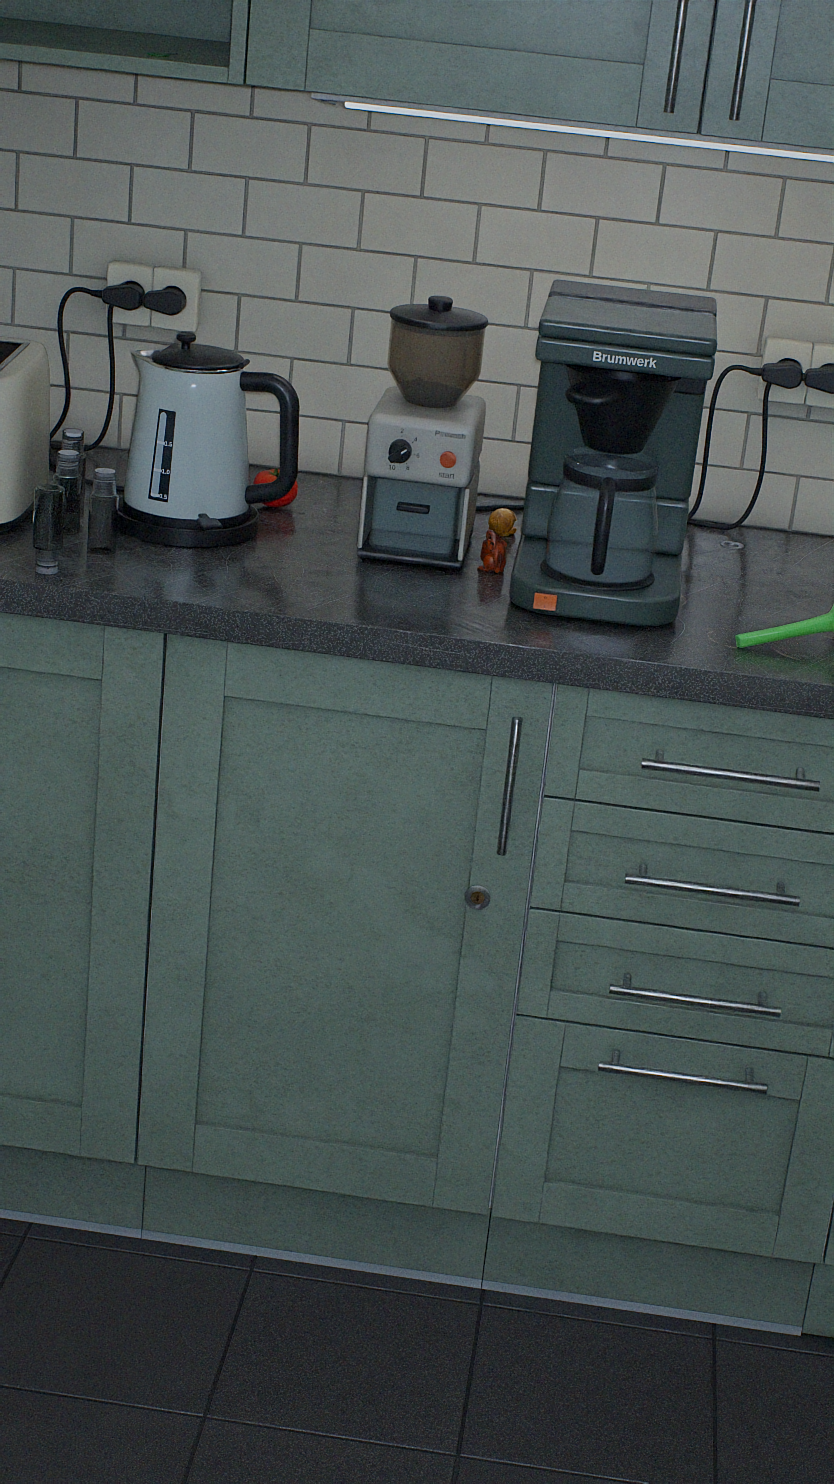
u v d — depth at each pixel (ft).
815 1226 9.205
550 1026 9.017
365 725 8.678
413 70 8.630
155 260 10.070
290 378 10.203
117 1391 8.878
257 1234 9.773
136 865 8.970
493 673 8.447
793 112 8.529
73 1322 9.253
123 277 10.032
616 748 8.596
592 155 9.710
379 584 8.913
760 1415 9.118
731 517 10.189
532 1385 9.157
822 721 8.439
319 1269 9.752
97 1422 8.698
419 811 8.780
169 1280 9.578
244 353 10.187
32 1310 9.301
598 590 8.674
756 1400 9.205
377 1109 9.271
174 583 8.684
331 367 10.152
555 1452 8.789
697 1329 9.611
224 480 9.124
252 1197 9.709
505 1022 9.034
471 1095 9.169
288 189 9.894
